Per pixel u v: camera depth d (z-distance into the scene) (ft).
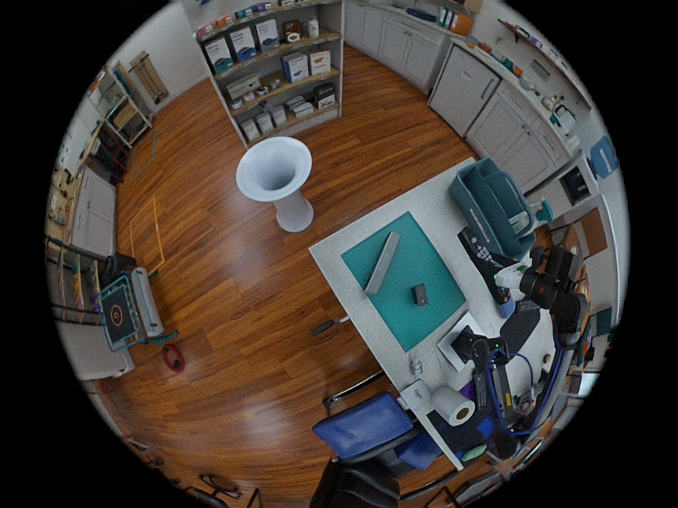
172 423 2.885
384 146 4.950
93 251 2.762
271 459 2.931
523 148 3.182
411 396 1.466
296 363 3.735
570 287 0.566
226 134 5.112
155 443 2.198
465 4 1.406
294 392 3.562
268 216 4.467
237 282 4.115
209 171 4.790
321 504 0.701
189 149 5.037
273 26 1.903
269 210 4.501
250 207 4.520
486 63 2.436
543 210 1.197
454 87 3.977
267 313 3.977
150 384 3.208
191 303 3.962
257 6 1.294
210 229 4.393
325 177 4.700
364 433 1.292
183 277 4.103
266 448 3.053
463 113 4.373
